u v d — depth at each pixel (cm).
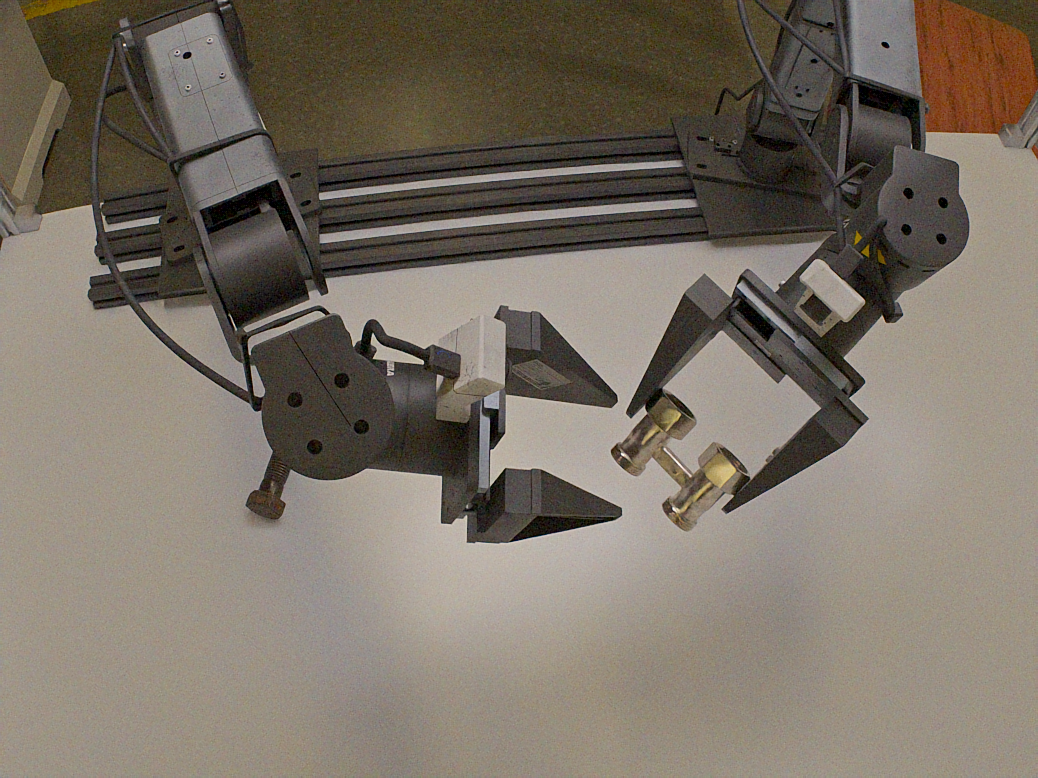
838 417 49.8
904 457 89.9
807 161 101.9
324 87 216.5
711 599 82.5
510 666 79.2
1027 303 100.2
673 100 217.1
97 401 90.5
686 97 217.9
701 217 100.7
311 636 79.9
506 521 46.6
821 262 45.3
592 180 102.4
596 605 82.1
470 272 99.2
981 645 80.0
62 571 81.4
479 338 41.3
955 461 89.7
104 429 89.0
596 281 99.1
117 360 92.9
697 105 216.6
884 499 87.6
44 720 74.1
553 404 91.8
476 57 222.6
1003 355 96.4
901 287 49.1
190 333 94.7
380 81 217.7
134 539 83.5
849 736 76.1
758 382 93.6
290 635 79.8
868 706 77.4
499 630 80.8
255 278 44.6
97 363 92.7
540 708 77.4
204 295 97.1
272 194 49.5
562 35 227.8
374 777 74.0
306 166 101.5
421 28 228.0
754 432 90.9
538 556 84.2
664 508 55.3
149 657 78.0
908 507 87.2
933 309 99.0
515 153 103.7
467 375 41.1
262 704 76.6
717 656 79.9
